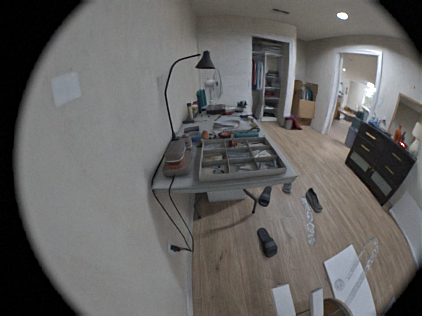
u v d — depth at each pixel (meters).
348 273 0.473
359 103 5.441
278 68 2.531
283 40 1.703
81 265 0.073
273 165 0.526
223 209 1.183
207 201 1.259
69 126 0.114
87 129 0.169
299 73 2.732
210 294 0.562
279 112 3.009
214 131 0.831
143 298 0.190
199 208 1.188
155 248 0.399
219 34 1.609
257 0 0.836
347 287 0.375
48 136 0.062
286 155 1.897
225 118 1.058
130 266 0.222
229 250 0.857
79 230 0.111
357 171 1.403
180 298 0.408
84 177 0.159
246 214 1.132
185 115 1.174
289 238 0.899
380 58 0.584
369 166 1.137
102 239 0.168
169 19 0.465
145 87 0.426
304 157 1.849
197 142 0.722
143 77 0.395
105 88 0.205
